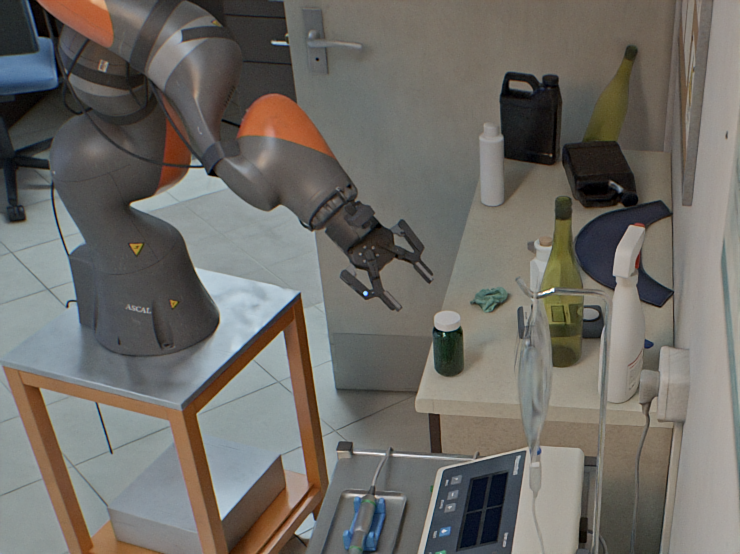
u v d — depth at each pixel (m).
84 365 2.147
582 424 1.833
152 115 1.931
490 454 1.882
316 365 3.330
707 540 1.140
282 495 2.659
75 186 1.972
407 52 2.611
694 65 1.663
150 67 1.679
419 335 3.113
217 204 4.077
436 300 3.040
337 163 1.748
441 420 1.840
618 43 2.595
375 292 1.780
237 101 4.799
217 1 4.561
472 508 1.585
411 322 3.085
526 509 1.546
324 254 2.952
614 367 1.777
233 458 2.599
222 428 3.081
